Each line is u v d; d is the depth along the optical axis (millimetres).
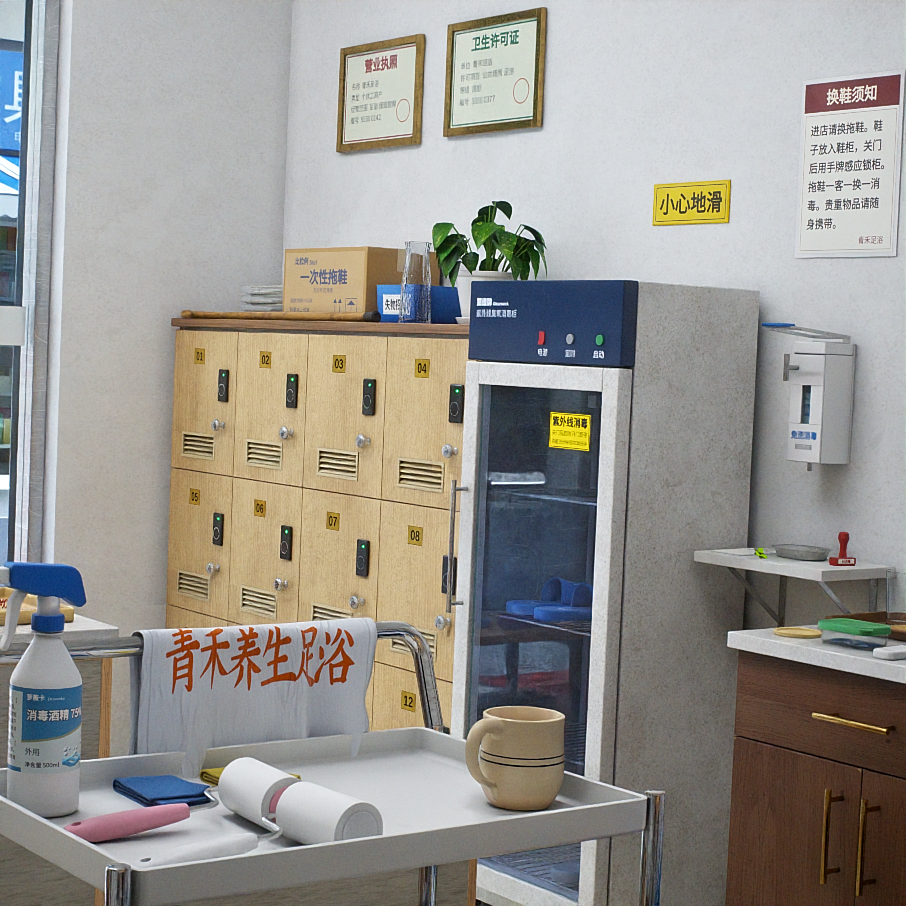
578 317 4003
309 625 2144
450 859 1754
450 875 3301
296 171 5701
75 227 5350
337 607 4820
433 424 4493
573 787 1990
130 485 5506
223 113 5608
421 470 4546
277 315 5218
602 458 3934
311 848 1660
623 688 3960
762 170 4162
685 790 4088
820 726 3378
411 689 4560
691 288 4002
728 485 4105
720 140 4266
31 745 1824
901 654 3273
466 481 4306
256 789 1813
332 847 1674
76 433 5393
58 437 5361
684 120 4360
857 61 3944
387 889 3222
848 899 3322
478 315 4280
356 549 4752
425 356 4520
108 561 5479
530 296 4132
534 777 1934
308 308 5147
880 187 3889
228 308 5662
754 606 4176
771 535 4136
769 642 3452
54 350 5377
